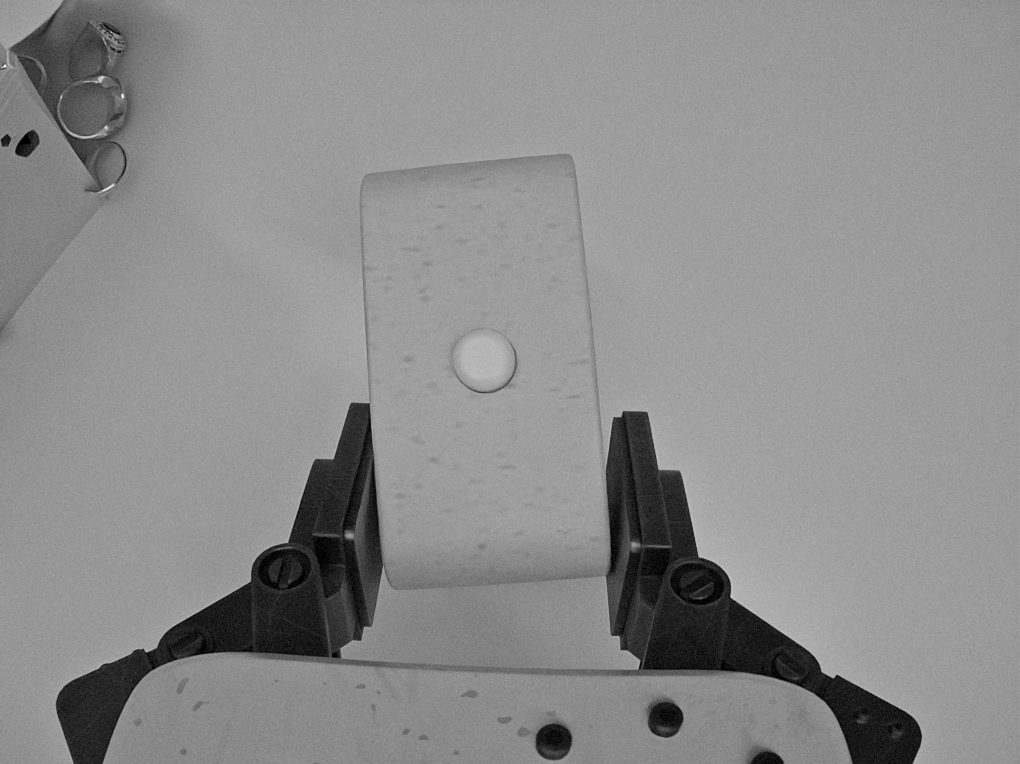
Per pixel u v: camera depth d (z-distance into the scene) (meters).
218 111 0.253
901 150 0.239
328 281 0.245
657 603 0.120
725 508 0.232
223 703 0.088
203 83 0.254
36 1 0.168
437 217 0.151
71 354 0.248
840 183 0.239
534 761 0.083
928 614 0.225
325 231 0.246
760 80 0.243
